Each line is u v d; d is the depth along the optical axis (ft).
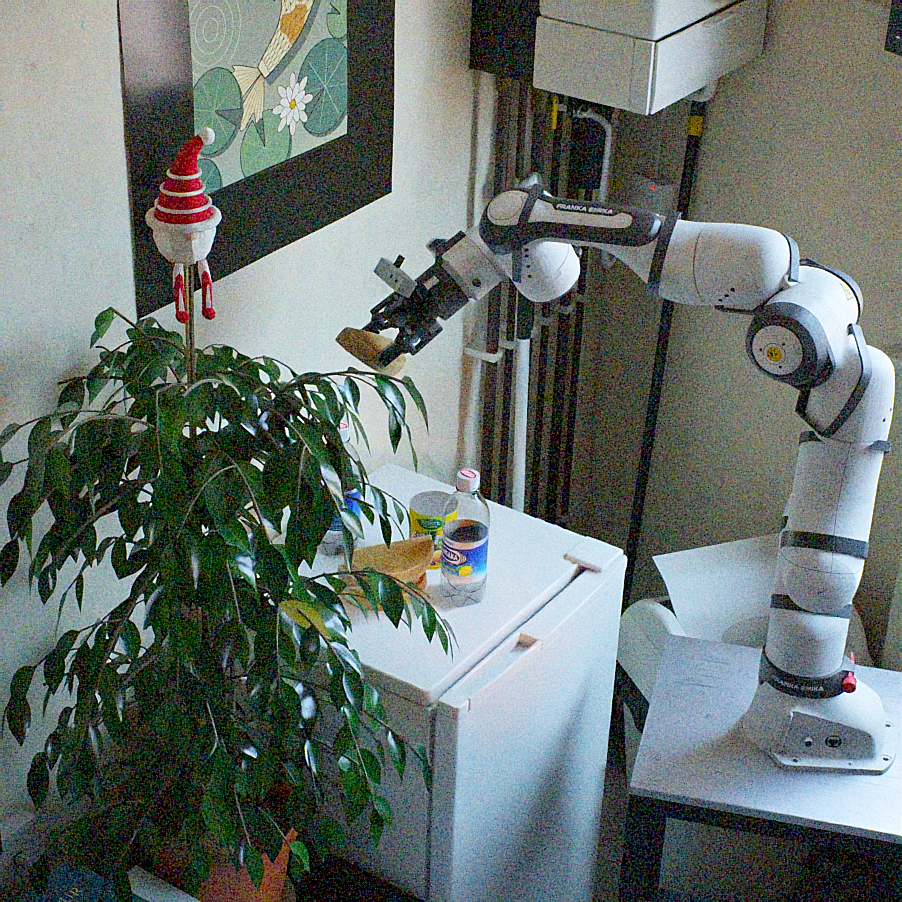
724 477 11.674
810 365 7.536
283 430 7.409
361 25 8.911
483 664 8.688
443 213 10.135
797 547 7.940
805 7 9.983
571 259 8.293
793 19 10.081
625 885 8.694
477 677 8.675
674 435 11.980
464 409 11.056
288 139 8.702
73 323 7.854
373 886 9.100
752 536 11.607
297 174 8.854
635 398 12.217
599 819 10.424
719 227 7.803
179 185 6.896
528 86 10.482
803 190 10.382
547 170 10.988
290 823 8.628
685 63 9.489
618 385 12.333
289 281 9.101
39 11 7.119
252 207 8.643
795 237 10.540
